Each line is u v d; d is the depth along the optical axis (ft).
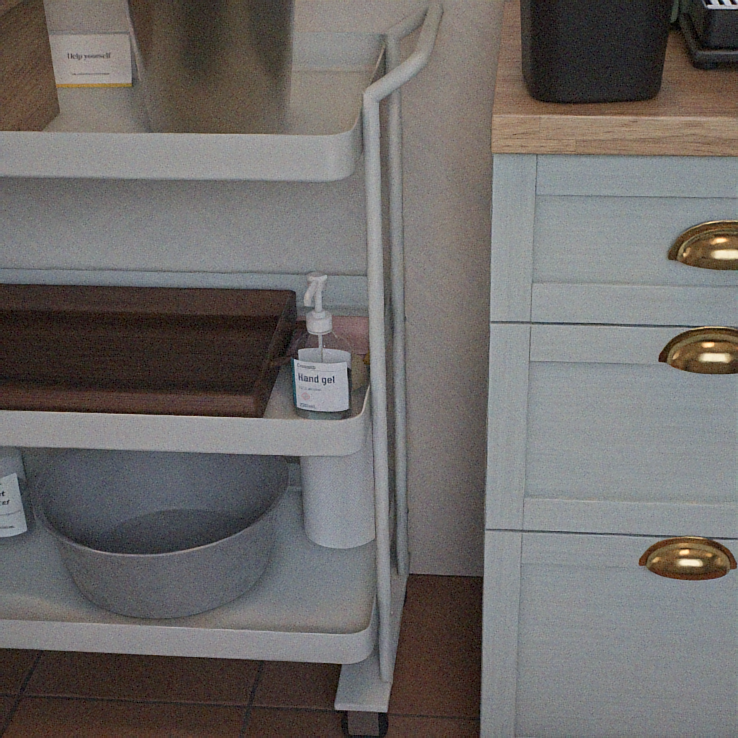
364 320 5.753
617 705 5.230
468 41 5.600
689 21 4.510
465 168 5.893
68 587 6.044
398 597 6.420
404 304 5.830
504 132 3.966
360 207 6.034
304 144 4.400
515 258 4.252
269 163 4.446
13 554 6.267
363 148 4.646
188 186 6.056
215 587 5.783
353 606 5.890
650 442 4.592
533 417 4.582
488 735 5.340
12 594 6.008
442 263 6.141
